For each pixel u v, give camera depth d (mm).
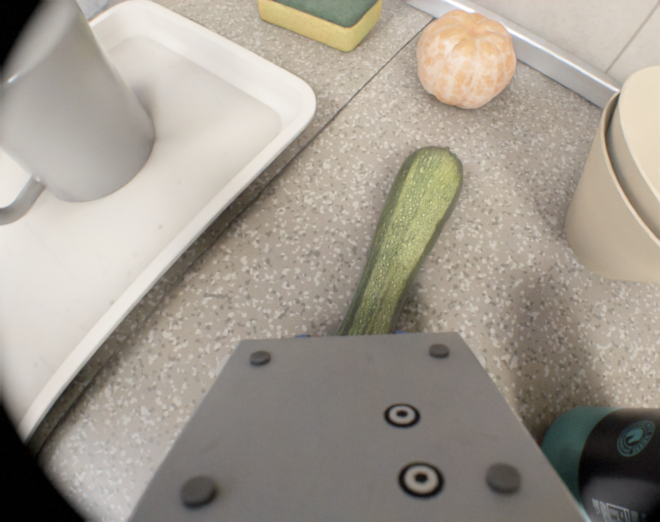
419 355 101
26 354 161
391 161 231
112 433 154
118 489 144
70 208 196
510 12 267
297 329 183
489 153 240
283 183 217
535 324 195
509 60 212
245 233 202
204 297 186
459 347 105
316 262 199
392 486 56
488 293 200
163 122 226
